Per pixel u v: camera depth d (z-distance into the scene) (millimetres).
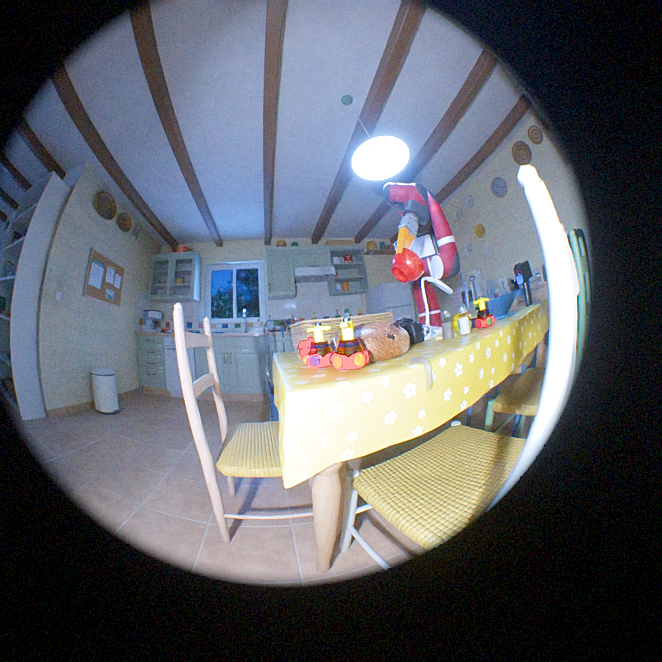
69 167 1170
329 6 411
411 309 2736
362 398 253
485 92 629
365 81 1006
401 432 233
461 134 1249
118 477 438
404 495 190
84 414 951
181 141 1424
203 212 2462
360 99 1184
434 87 868
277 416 1276
